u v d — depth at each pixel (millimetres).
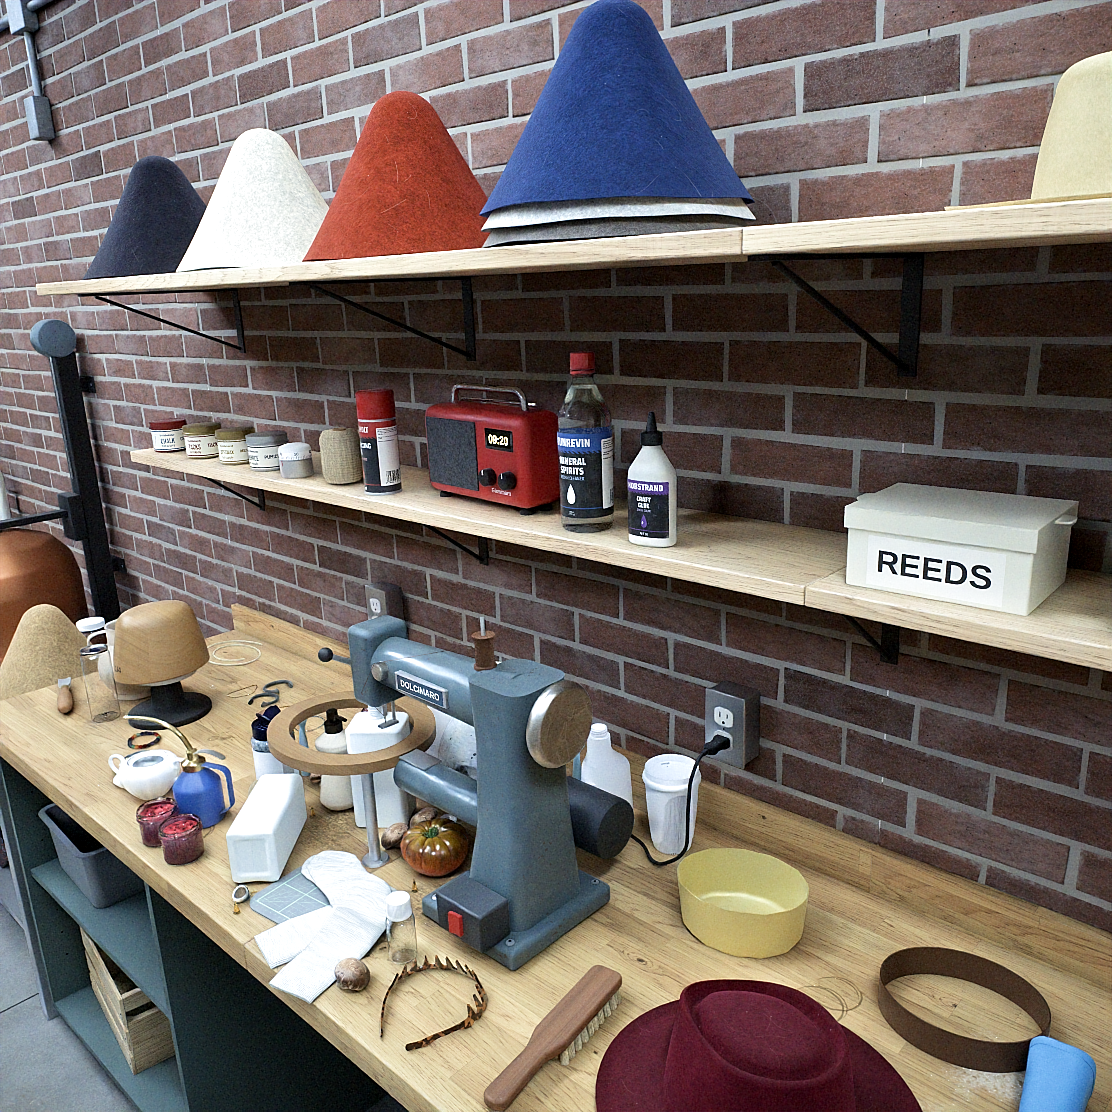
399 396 1878
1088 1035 1103
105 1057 2174
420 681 1325
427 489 1674
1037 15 1000
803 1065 936
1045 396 1079
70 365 2851
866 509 1034
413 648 1383
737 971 1227
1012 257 1068
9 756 1944
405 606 2025
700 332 1372
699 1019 1009
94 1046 2207
